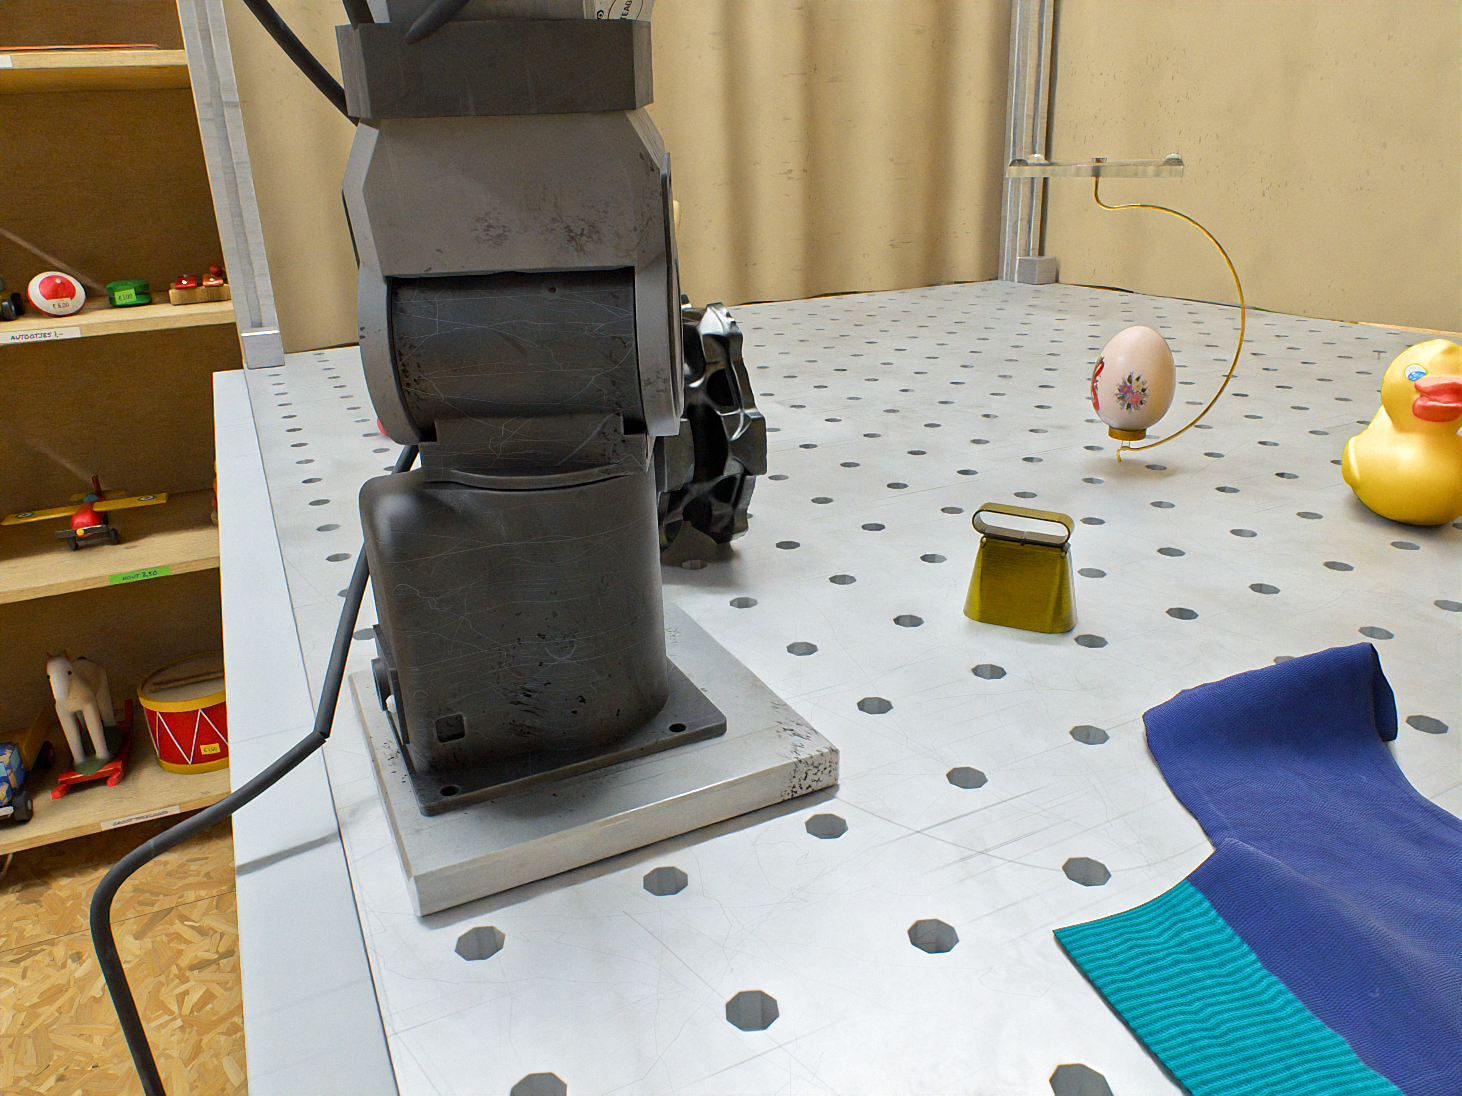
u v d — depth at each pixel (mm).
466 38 223
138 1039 289
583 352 265
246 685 393
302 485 632
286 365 1034
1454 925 242
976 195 1448
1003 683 369
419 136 240
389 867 283
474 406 275
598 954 249
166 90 1554
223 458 712
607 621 296
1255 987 227
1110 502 550
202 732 1588
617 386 271
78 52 1195
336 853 294
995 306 1243
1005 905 260
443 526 275
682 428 447
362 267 264
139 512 1646
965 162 1432
